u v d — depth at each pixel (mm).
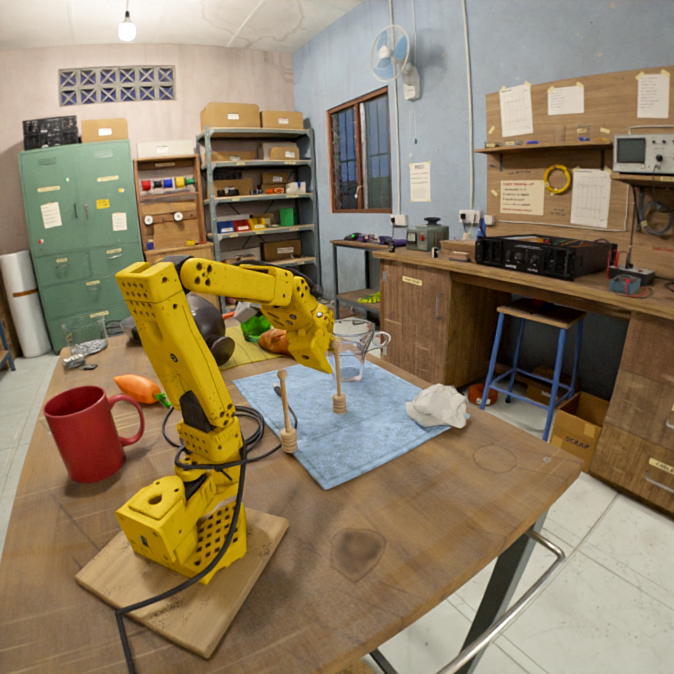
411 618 244
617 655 666
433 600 254
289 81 4017
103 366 726
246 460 321
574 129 1648
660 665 596
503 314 1670
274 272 338
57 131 2597
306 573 282
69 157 2712
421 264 1968
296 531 328
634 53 1243
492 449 426
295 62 3905
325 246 4254
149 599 226
